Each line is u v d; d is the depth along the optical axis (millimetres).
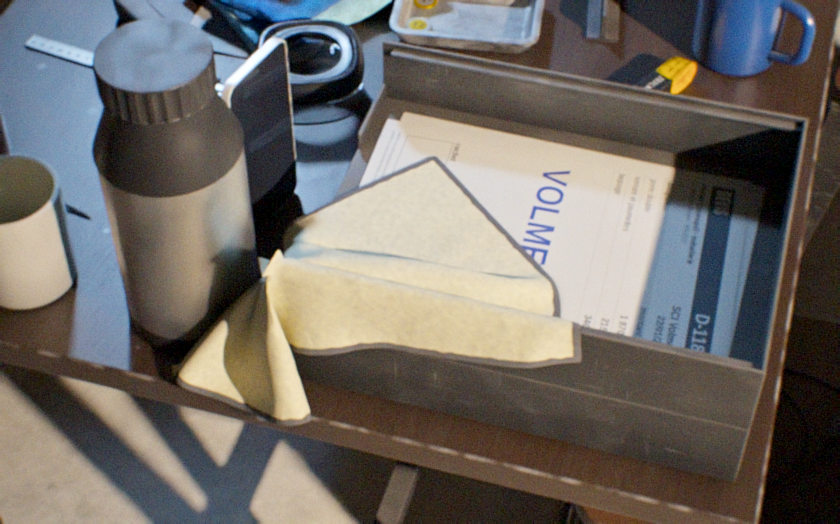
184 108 932
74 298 1126
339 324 988
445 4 1387
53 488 2135
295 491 2130
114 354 1086
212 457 2173
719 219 1087
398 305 962
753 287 1040
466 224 1083
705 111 1095
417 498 2120
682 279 1044
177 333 1068
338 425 1040
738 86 1304
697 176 1121
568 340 939
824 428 1393
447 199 1102
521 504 2112
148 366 1078
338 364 1037
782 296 1125
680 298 1031
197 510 2107
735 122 1102
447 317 955
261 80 1086
